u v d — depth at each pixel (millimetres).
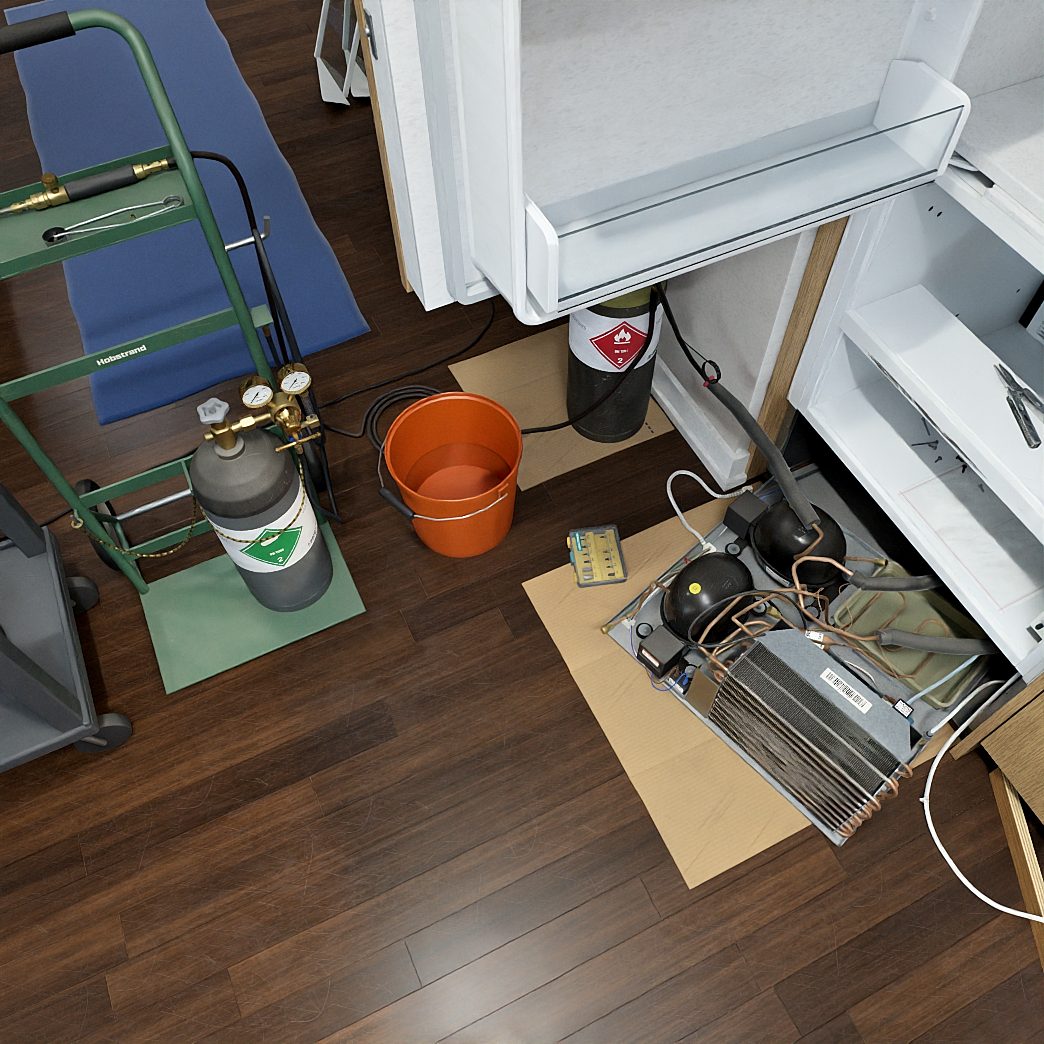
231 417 2084
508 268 896
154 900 1498
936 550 1518
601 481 1967
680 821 1557
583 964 1437
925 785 1588
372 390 2123
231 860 1534
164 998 1415
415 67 773
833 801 1504
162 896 1502
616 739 1641
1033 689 1345
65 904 1495
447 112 802
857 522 1894
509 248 870
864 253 1385
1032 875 1457
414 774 1613
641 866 1520
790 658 1467
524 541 1884
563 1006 1403
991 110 1177
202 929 1472
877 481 1600
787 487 1677
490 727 1661
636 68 841
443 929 1469
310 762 1628
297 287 2322
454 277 961
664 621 1664
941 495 1575
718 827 1550
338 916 1482
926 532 1534
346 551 1877
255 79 2876
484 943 1456
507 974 1430
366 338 2219
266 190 2549
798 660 1465
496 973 1431
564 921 1473
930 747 1622
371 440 2026
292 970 1437
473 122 814
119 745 1646
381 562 1861
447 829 1559
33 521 1621
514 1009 1402
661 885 1502
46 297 2322
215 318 1378
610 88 845
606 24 790
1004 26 1115
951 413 1359
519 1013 1399
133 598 1821
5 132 2742
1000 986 1406
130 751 1643
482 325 2238
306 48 2976
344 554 1873
